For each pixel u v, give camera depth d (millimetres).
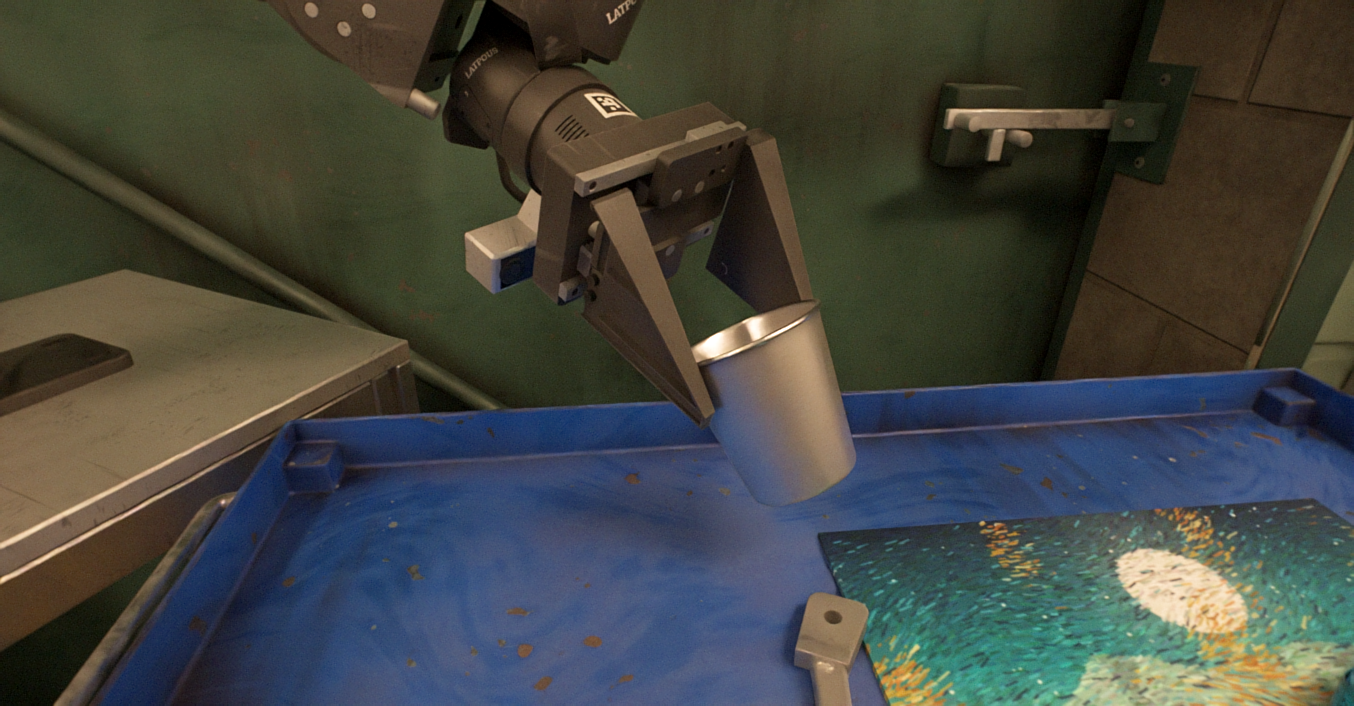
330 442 424
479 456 448
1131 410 525
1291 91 582
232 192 693
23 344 512
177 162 665
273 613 331
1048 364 937
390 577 355
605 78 699
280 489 398
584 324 808
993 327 907
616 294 299
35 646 893
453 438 439
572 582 356
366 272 746
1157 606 352
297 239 715
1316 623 346
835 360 900
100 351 486
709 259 365
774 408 291
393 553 370
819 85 732
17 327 537
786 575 367
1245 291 630
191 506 413
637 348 303
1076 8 741
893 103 761
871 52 735
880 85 752
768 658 319
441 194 717
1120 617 345
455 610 337
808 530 400
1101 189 828
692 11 680
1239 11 625
